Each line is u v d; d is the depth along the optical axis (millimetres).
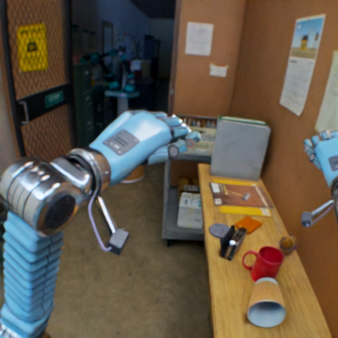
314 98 823
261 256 828
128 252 2193
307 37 824
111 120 4477
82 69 2566
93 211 2615
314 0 731
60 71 1916
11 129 2440
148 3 6710
